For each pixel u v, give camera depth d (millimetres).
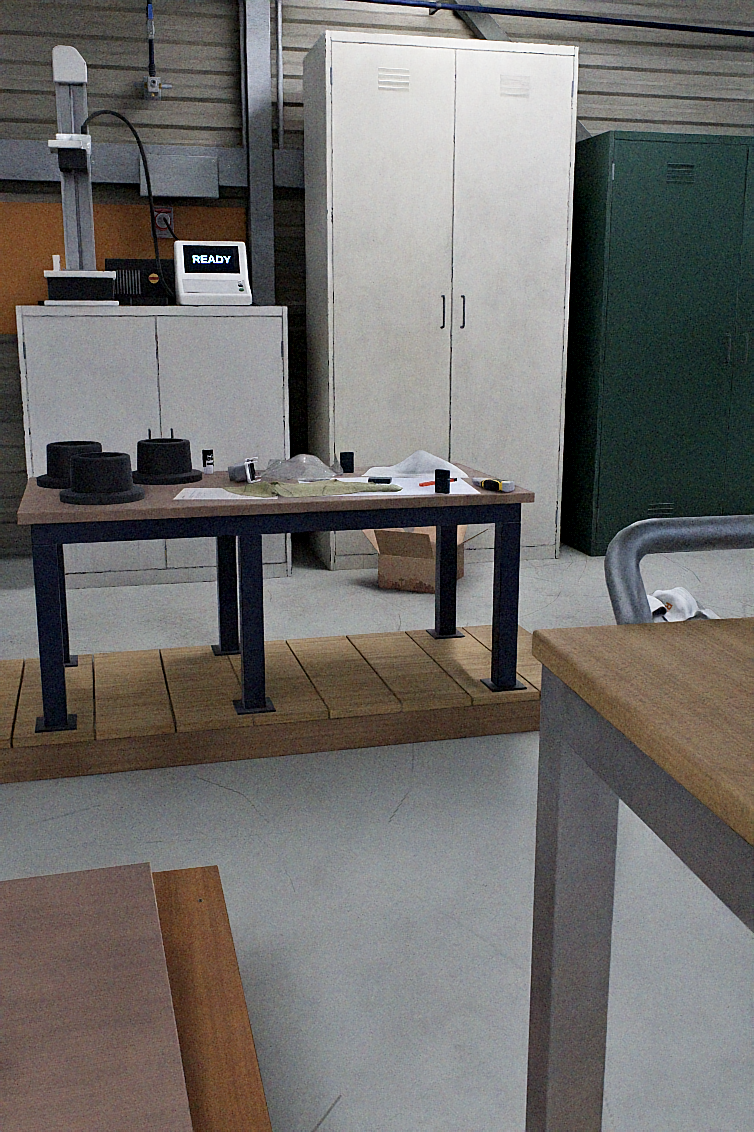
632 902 1932
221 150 4556
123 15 4450
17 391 4652
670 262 4533
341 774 2473
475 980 1704
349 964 1746
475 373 4436
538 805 697
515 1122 1403
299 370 4929
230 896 1950
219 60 4561
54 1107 1147
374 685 2746
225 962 1500
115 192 4586
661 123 5081
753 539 759
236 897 1947
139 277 4320
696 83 5081
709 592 4123
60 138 4032
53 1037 1259
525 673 2841
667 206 4478
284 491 2559
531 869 2047
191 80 4563
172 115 4563
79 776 2460
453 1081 1478
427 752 2599
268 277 4709
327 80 4058
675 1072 1496
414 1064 1512
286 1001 1651
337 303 4243
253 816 2264
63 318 3947
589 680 592
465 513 2597
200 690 2708
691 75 5067
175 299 4371
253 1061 1300
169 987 1354
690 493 4785
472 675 2824
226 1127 1194
